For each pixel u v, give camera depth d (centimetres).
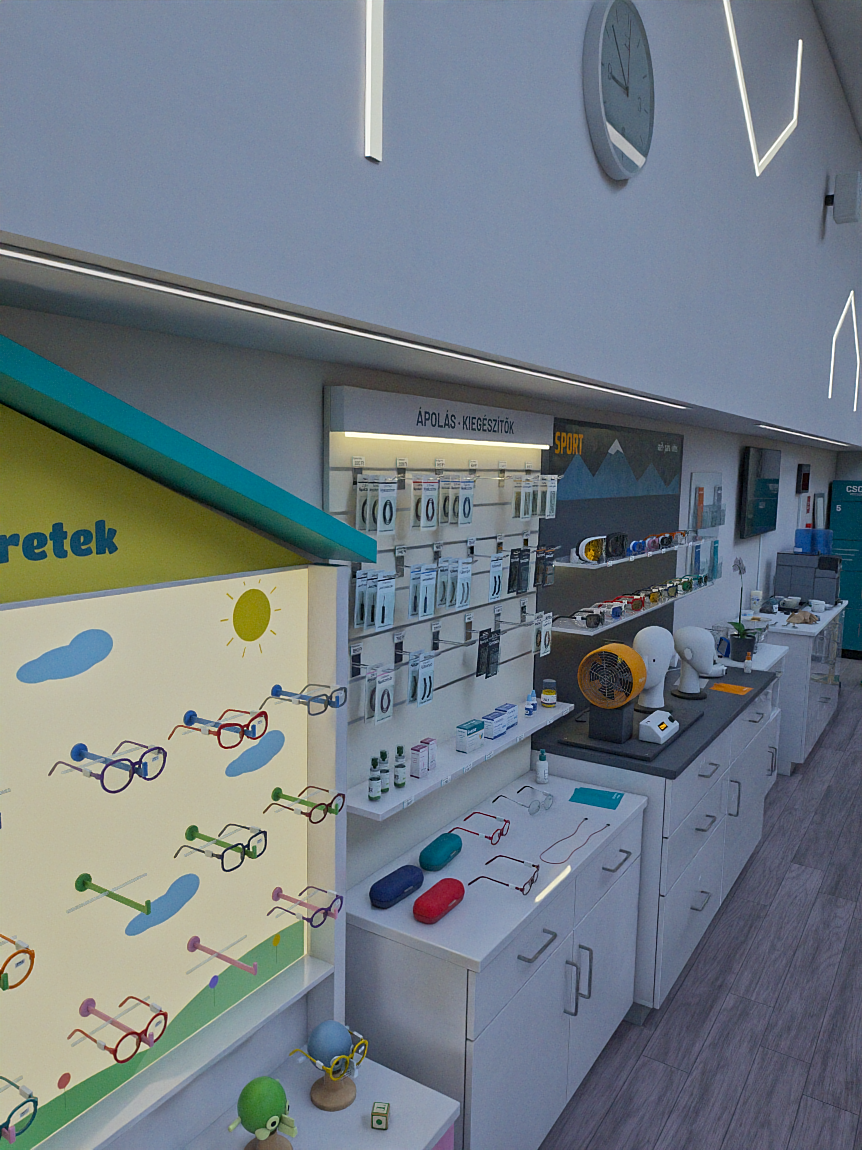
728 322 320.5
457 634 244.4
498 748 238.8
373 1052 199.4
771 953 329.2
